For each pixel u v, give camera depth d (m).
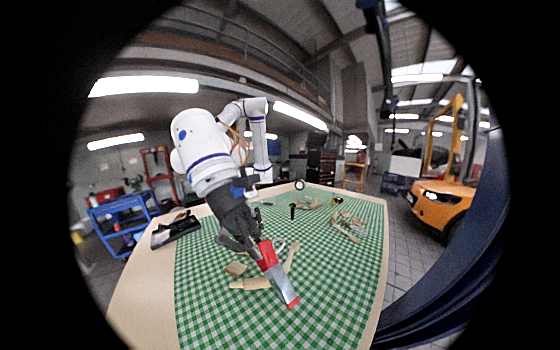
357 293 0.227
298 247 0.431
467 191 0.540
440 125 4.006
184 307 0.157
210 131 0.154
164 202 1.976
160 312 0.114
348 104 3.604
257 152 0.794
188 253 0.343
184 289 0.204
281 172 5.306
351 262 0.341
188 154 0.134
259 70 1.270
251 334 0.141
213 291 0.228
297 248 0.425
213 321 0.150
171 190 2.345
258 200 0.964
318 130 4.202
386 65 0.892
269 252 0.220
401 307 0.219
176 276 0.234
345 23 1.067
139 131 1.315
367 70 2.799
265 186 4.308
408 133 6.375
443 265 0.140
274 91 1.731
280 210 0.779
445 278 0.111
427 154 3.349
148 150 1.488
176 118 0.120
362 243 0.429
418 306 0.147
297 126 3.775
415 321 0.140
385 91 1.141
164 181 2.148
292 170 5.497
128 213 1.411
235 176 0.192
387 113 1.329
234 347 0.107
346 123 3.963
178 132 0.126
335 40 1.671
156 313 0.106
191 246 0.384
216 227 0.549
